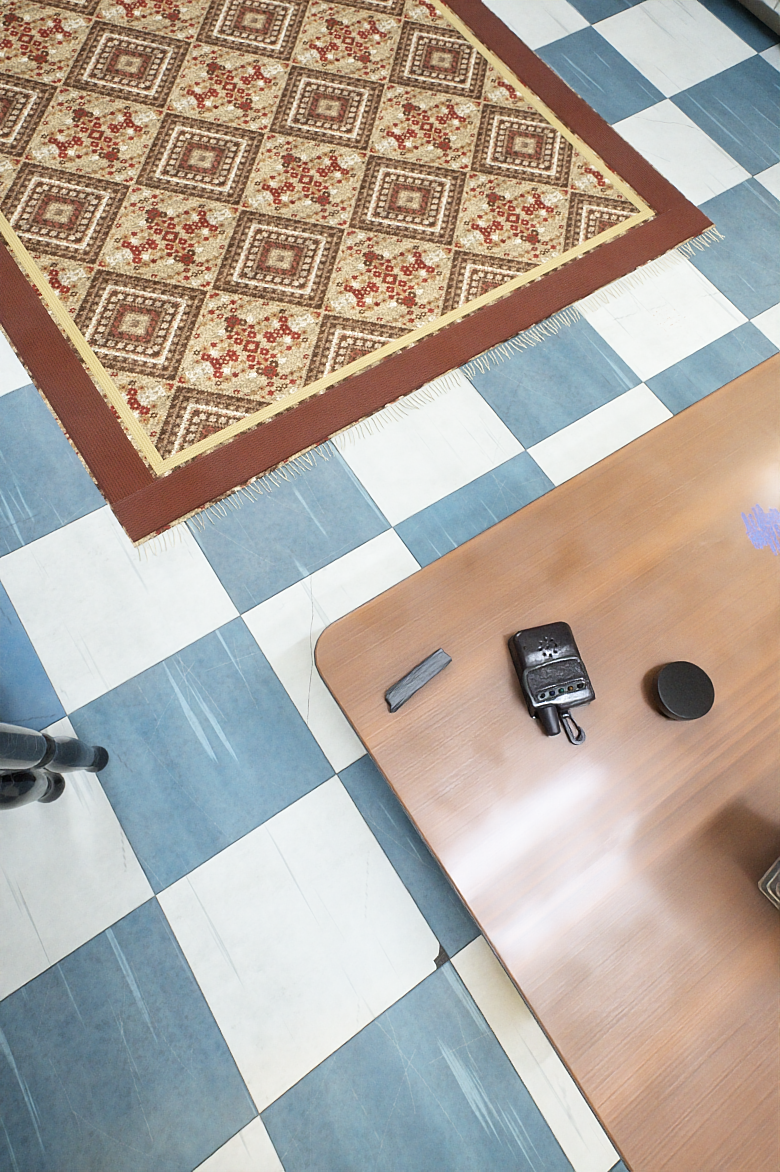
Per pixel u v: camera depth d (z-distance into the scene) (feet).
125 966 2.559
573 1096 2.500
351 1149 2.400
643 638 2.043
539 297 3.925
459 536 3.330
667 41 4.884
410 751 1.874
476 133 4.416
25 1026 2.473
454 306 3.866
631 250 4.110
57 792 2.714
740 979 1.715
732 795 1.885
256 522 3.287
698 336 3.911
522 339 3.811
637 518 2.198
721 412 2.380
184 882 2.678
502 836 1.805
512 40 4.768
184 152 4.176
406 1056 2.510
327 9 4.763
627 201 4.271
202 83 4.408
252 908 2.659
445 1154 2.412
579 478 2.240
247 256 3.904
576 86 4.658
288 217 4.037
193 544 3.223
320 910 2.672
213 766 2.850
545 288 3.954
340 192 4.141
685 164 4.441
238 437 3.448
